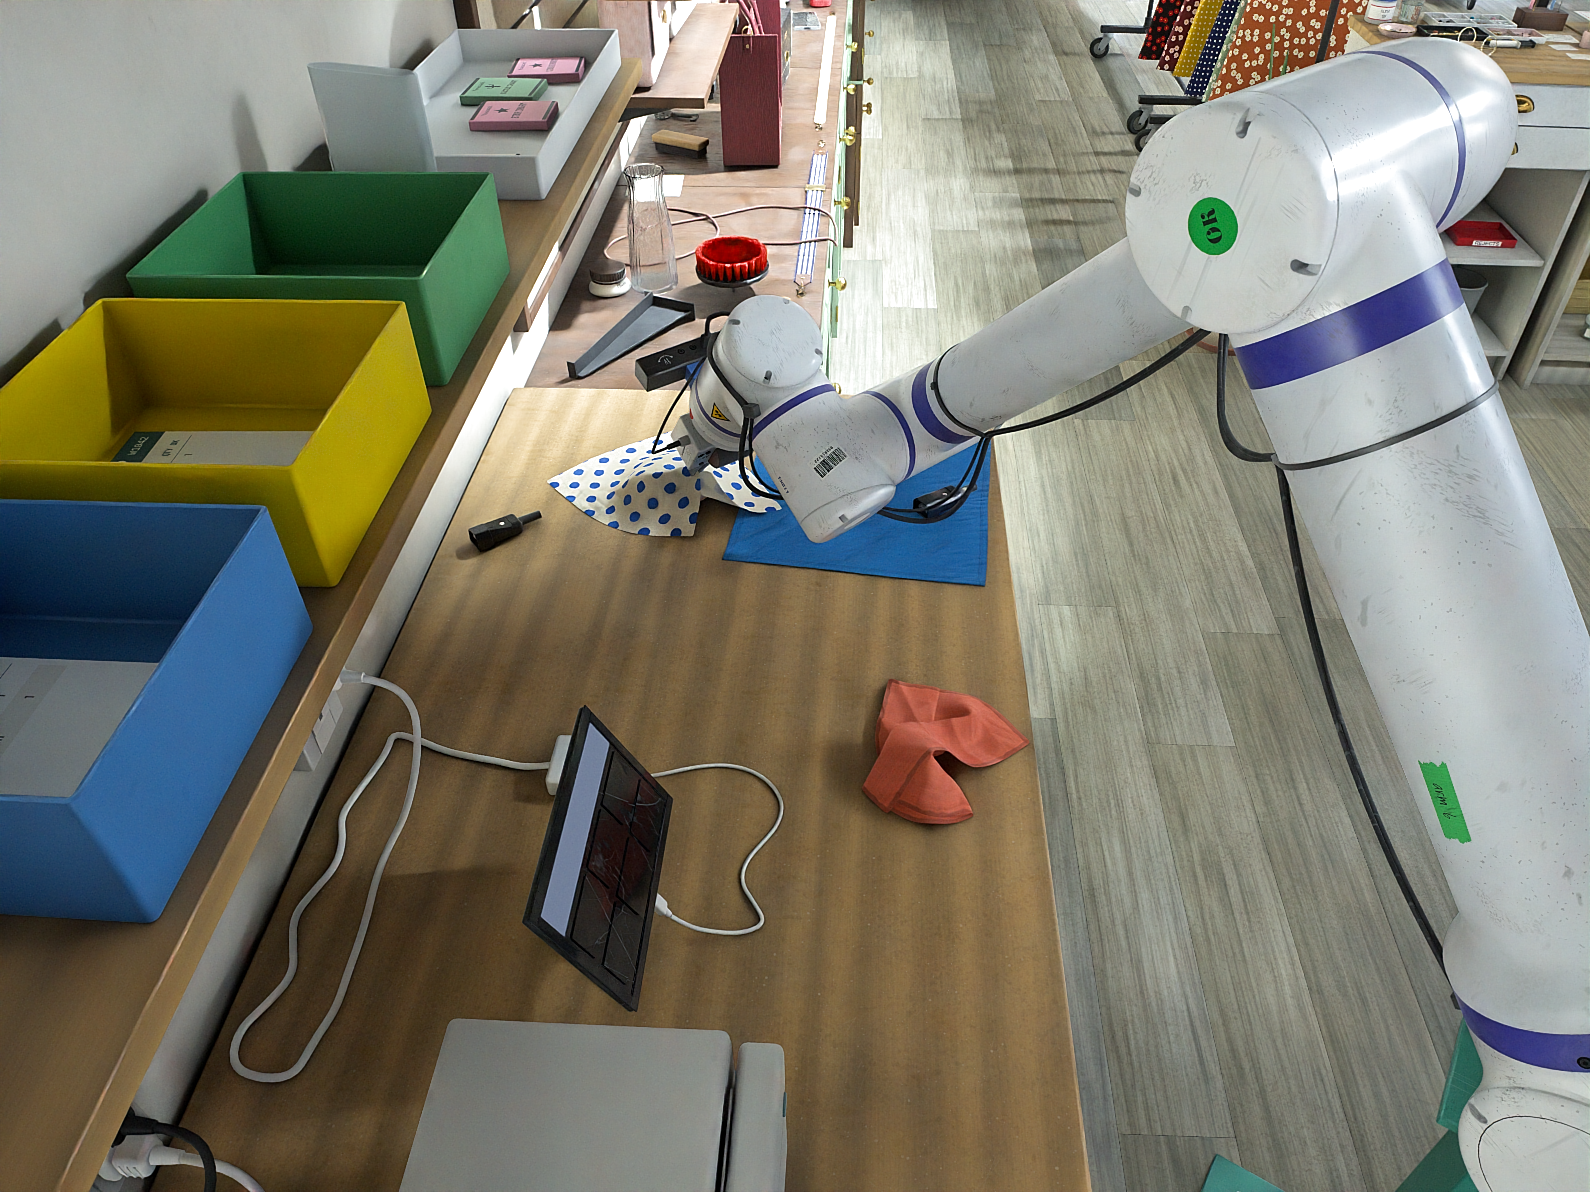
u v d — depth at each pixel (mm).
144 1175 694
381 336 664
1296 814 2182
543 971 950
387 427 676
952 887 1011
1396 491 592
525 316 1656
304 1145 840
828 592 1310
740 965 954
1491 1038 671
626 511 1411
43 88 686
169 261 774
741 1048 735
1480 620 595
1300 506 652
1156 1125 1736
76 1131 395
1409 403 579
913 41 6026
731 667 1220
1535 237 3204
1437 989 1901
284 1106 862
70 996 434
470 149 1103
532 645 1246
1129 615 2612
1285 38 3546
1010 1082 876
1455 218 649
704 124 2596
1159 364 896
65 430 675
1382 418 584
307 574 610
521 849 1043
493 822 1066
